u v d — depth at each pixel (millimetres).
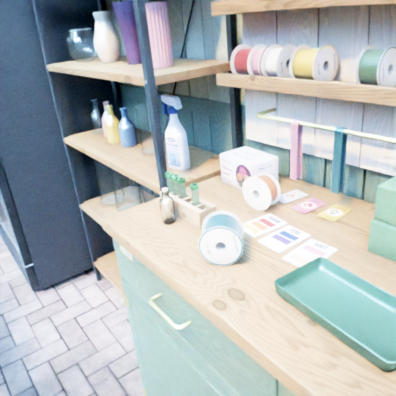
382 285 774
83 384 1719
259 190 1077
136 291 1163
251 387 763
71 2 1957
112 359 1836
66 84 2061
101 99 2197
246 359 744
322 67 969
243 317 727
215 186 1289
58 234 2270
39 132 2047
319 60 955
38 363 1846
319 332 679
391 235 823
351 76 1004
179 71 1211
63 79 2044
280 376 628
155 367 1220
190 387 1025
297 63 995
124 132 1750
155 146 1244
